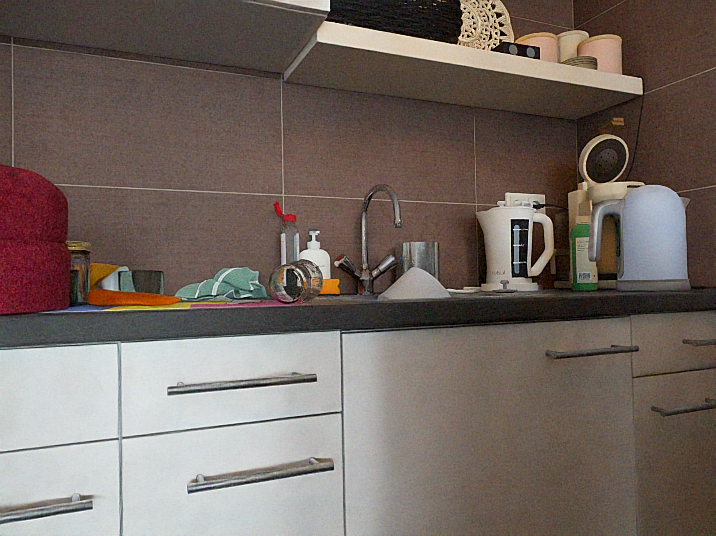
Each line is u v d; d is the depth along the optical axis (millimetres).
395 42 1282
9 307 677
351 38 1238
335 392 838
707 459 1164
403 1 1296
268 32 1206
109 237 1268
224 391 772
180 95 1339
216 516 763
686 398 1144
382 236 1545
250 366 788
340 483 837
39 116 1219
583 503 1026
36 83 1219
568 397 1019
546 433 996
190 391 712
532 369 987
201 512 755
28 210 698
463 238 1652
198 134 1354
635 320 1092
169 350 745
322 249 1473
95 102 1265
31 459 678
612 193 1454
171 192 1325
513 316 949
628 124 1654
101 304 885
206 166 1359
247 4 1084
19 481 672
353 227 1511
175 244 1325
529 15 1776
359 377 854
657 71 1564
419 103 1604
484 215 1523
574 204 1580
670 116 1529
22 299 689
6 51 1198
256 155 1410
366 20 1274
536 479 984
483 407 943
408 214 1580
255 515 785
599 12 1749
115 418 716
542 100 1632
